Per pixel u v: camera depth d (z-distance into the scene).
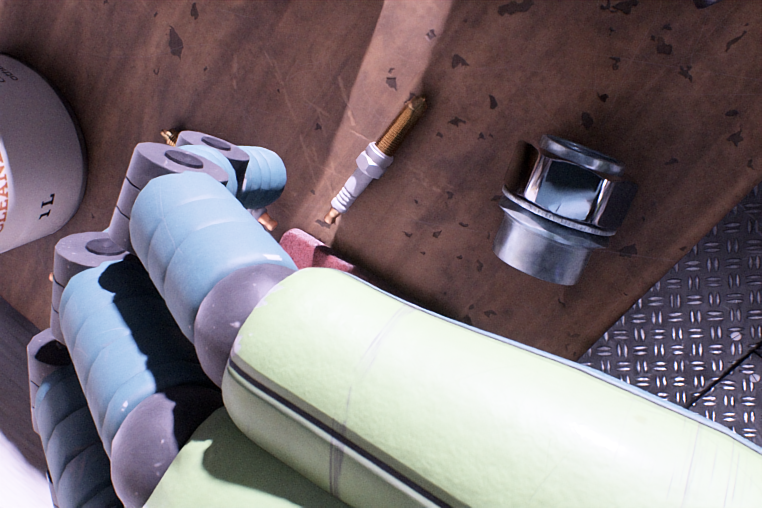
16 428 0.453
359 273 0.371
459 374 0.066
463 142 0.343
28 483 0.431
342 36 0.345
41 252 0.440
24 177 0.366
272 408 0.069
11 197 0.361
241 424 0.073
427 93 0.341
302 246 0.375
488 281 0.361
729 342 1.179
